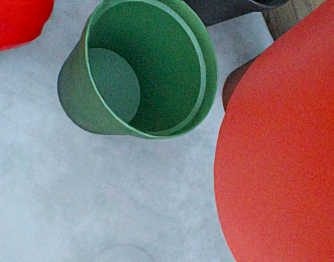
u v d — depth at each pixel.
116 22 0.284
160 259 0.332
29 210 0.280
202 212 0.361
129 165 0.327
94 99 0.233
